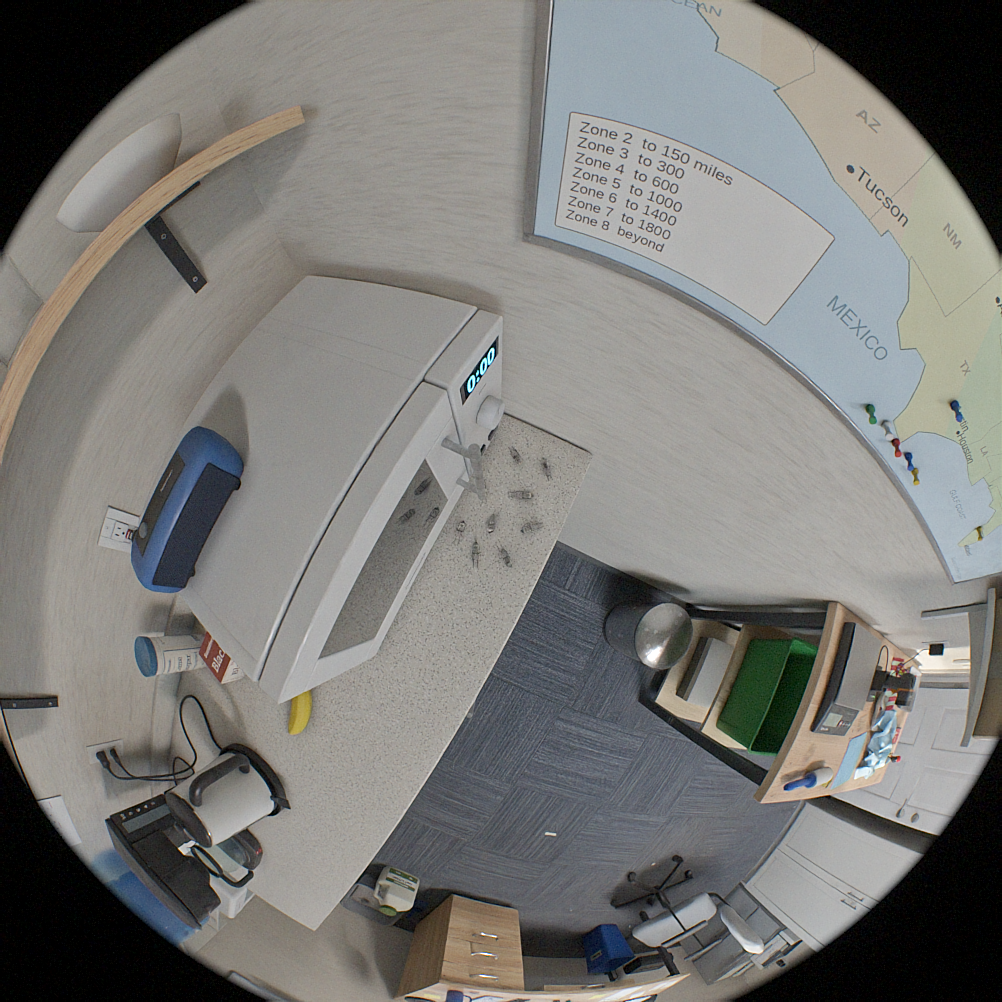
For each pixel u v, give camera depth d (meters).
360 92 0.090
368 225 0.260
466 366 0.276
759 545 0.487
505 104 0.102
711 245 0.143
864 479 0.205
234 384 0.272
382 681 0.417
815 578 0.446
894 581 0.255
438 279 0.319
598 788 1.034
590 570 1.358
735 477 0.375
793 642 0.642
